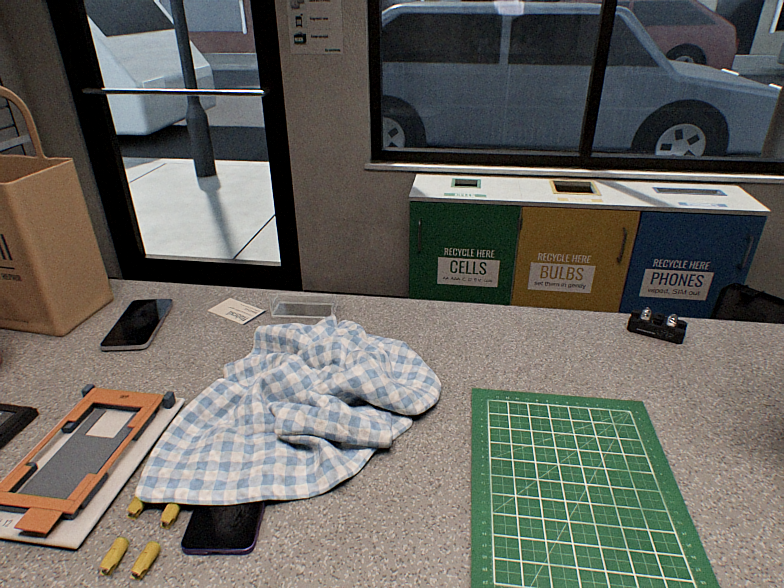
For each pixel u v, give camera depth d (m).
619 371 0.764
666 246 1.986
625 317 0.890
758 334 0.842
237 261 2.766
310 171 2.398
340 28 2.097
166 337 0.851
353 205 2.443
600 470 0.603
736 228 1.917
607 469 0.604
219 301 0.950
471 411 0.694
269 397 0.674
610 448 0.632
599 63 2.066
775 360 0.783
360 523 0.548
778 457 0.620
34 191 0.776
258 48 2.230
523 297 2.175
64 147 2.526
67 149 2.529
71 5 2.262
